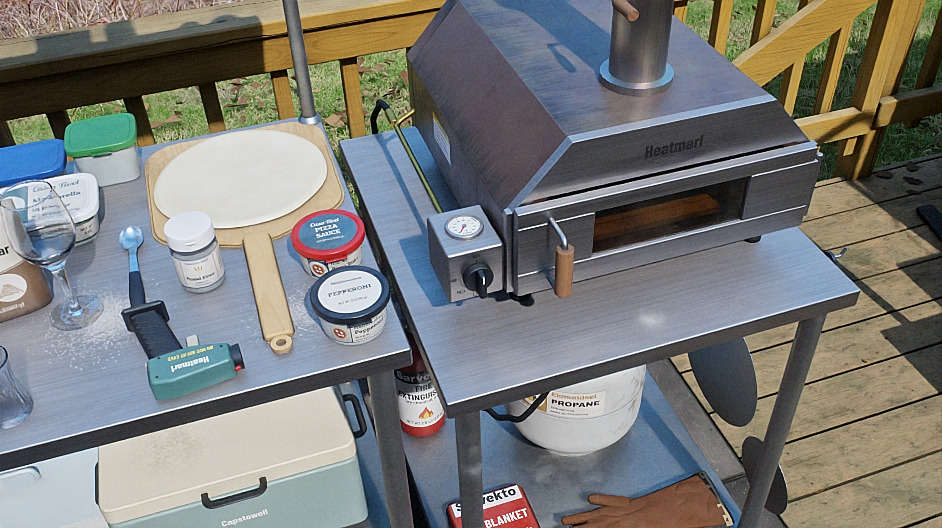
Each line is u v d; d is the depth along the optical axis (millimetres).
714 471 1920
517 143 1204
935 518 1947
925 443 2105
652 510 1804
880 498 1992
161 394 1072
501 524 1787
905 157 3664
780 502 1811
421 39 1507
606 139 1133
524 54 1305
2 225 1134
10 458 1039
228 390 1095
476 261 1194
